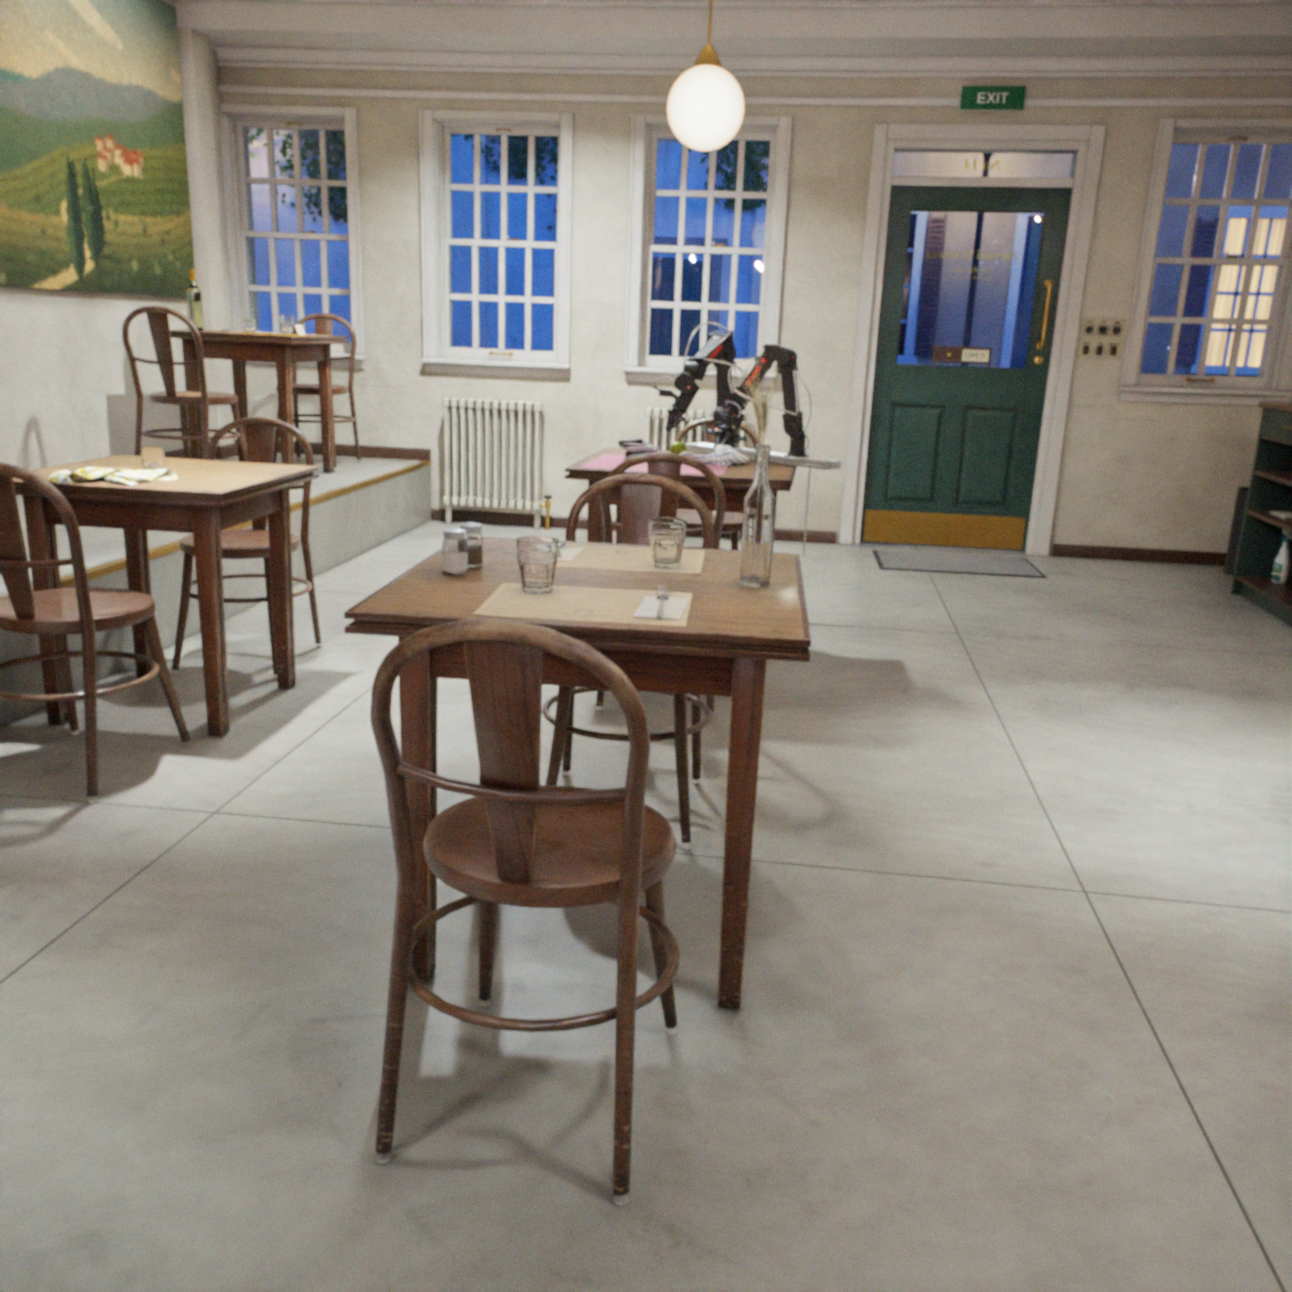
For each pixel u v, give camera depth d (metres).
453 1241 1.673
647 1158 1.849
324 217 7.379
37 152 5.476
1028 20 6.046
